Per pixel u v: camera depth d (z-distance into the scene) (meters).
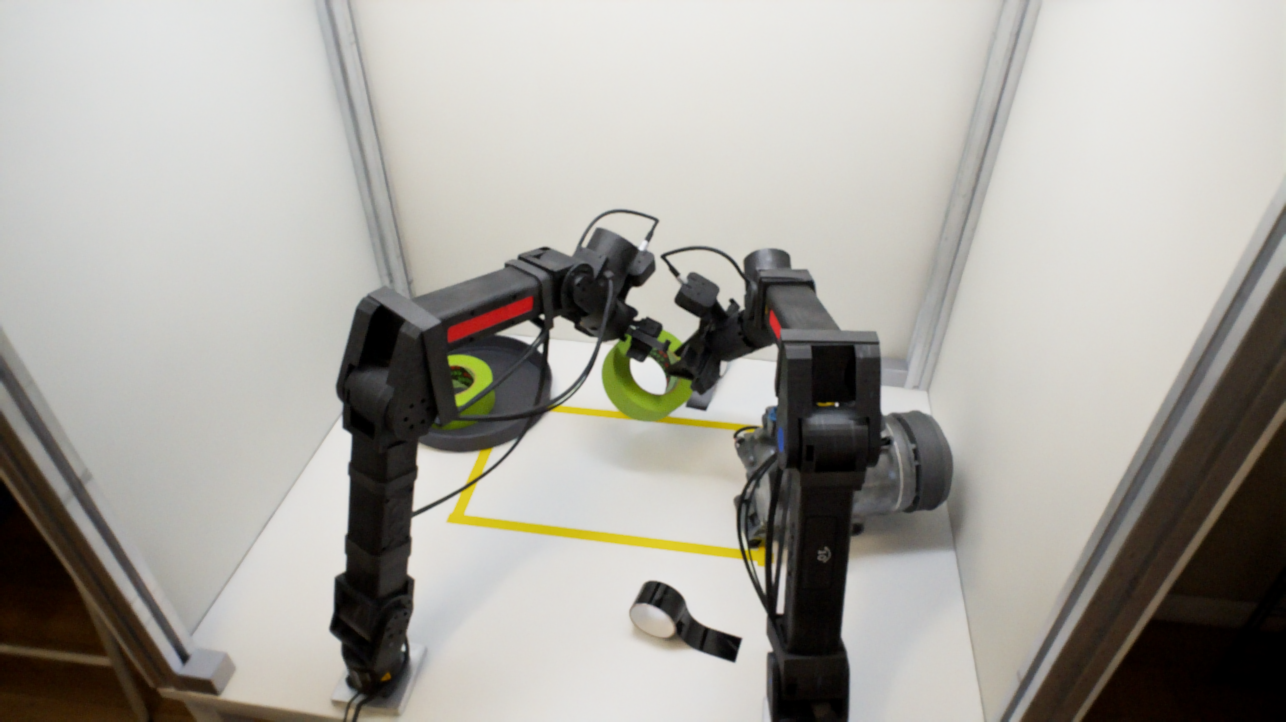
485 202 1.316
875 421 0.719
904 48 1.072
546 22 1.122
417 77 1.201
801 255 1.287
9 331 0.705
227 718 1.001
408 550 0.857
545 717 0.914
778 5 1.063
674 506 1.160
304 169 1.131
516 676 0.952
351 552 0.841
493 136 1.241
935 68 1.081
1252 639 1.867
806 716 0.827
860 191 1.205
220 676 0.926
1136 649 1.844
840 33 1.072
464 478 1.199
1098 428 0.706
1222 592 1.840
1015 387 0.931
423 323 0.736
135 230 0.835
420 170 1.298
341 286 1.266
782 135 1.170
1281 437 1.552
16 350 0.713
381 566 0.830
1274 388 0.463
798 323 0.787
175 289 0.902
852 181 1.197
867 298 1.317
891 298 1.310
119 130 0.801
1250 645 1.855
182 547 0.958
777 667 0.821
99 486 0.823
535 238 1.344
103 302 0.804
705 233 1.289
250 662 0.963
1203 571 1.806
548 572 1.069
